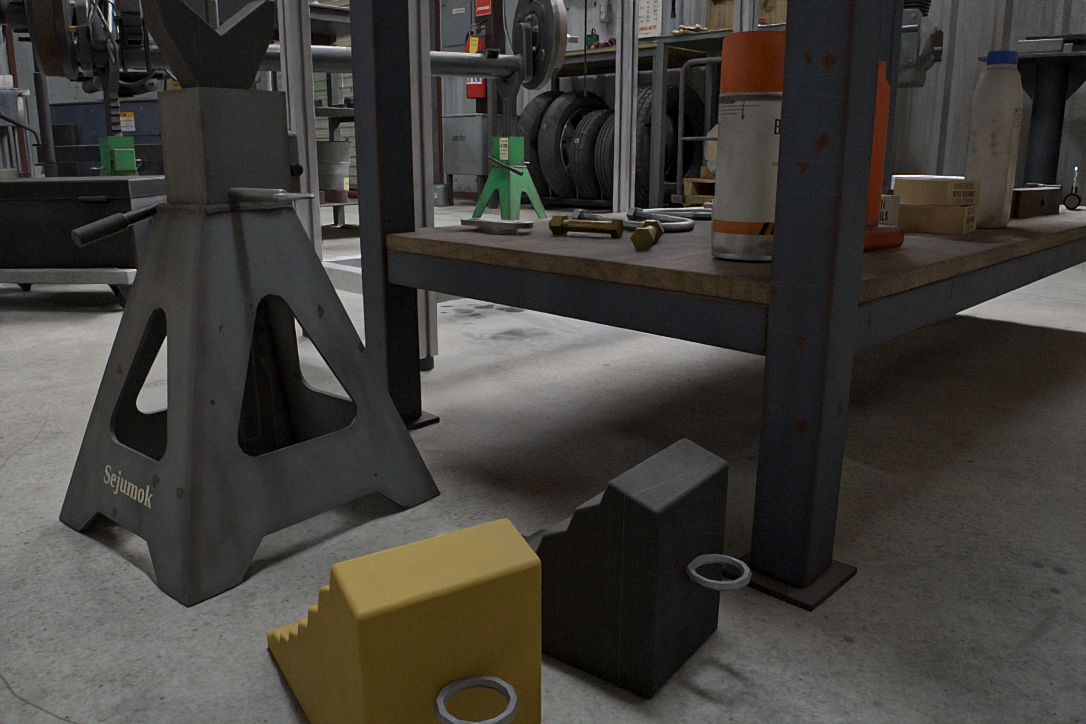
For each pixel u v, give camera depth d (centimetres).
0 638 55.1
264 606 60.2
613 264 70.0
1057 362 132.4
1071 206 149.7
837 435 60.8
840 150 53.5
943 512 76.3
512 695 38.7
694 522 51.0
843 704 49.4
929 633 56.7
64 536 70.6
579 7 493.7
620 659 50.6
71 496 72.6
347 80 672.7
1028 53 275.3
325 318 72.4
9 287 205.3
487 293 82.4
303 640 45.5
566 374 124.3
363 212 95.0
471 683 39.8
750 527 73.5
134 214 67.8
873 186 79.4
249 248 67.4
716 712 48.8
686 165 450.0
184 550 60.6
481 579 39.3
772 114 66.5
